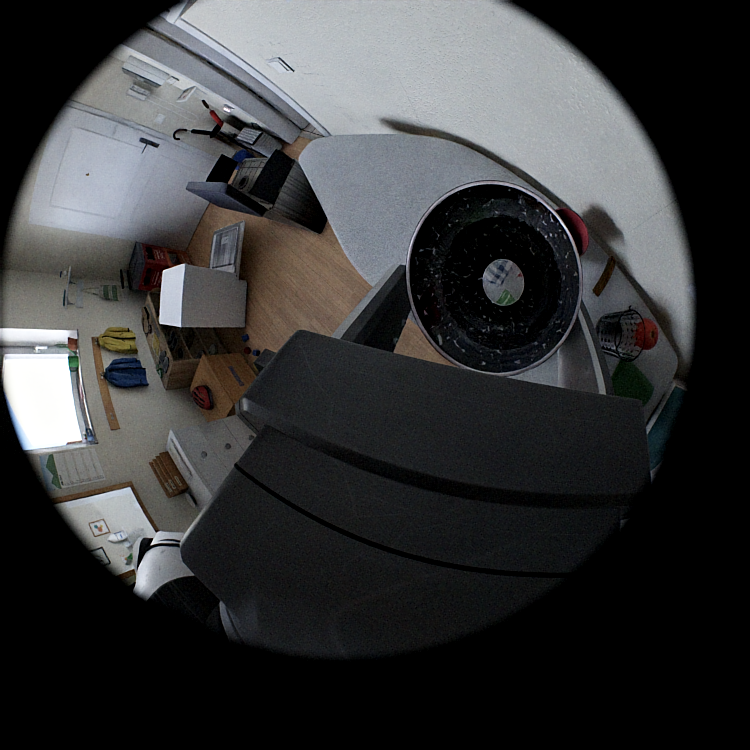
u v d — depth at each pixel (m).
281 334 1.735
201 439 1.112
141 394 1.348
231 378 1.613
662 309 0.193
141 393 1.354
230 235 1.867
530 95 0.180
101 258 1.599
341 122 0.809
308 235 1.668
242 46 0.390
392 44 0.244
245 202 1.059
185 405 1.605
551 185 0.333
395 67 0.316
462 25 0.131
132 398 1.256
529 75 0.146
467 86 0.260
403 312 0.106
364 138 0.530
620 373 0.250
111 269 1.773
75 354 1.040
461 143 0.468
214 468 1.015
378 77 0.383
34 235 0.769
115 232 1.586
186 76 0.780
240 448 1.247
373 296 0.091
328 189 0.567
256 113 1.373
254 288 1.874
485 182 0.077
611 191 0.188
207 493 0.872
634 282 0.259
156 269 1.899
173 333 1.736
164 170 1.637
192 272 1.446
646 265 0.196
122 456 0.873
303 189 1.308
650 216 0.133
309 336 0.061
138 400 1.289
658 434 0.148
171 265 2.039
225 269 1.855
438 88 0.316
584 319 0.062
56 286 1.113
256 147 1.667
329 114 0.780
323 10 0.194
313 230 1.553
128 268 1.962
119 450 0.885
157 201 1.797
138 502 0.714
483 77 0.213
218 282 1.650
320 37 0.290
